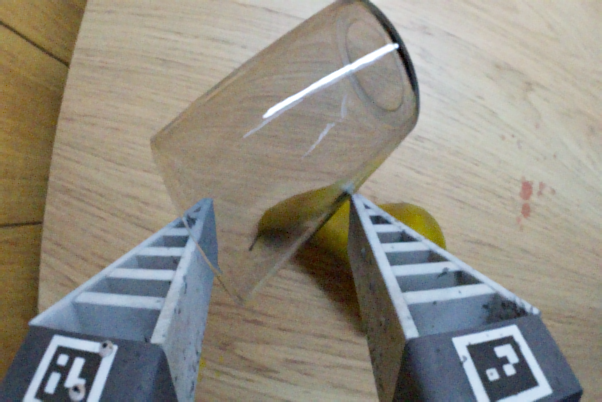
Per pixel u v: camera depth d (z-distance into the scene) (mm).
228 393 272
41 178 289
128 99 268
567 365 57
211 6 271
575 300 287
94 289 81
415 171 278
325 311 275
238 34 272
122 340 66
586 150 288
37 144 273
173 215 270
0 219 228
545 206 285
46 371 55
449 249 280
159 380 62
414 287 90
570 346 287
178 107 270
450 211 280
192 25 271
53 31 260
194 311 94
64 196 266
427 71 279
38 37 239
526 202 283
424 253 99
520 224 283
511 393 54
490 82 282
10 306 250
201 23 271
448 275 90
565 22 287
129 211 269
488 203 281
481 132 281
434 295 81
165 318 73
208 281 114
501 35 283
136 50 269
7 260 243
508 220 282
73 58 266
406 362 68
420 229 220
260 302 273
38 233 294
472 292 81
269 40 273
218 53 272
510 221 283
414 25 279
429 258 99
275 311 274
